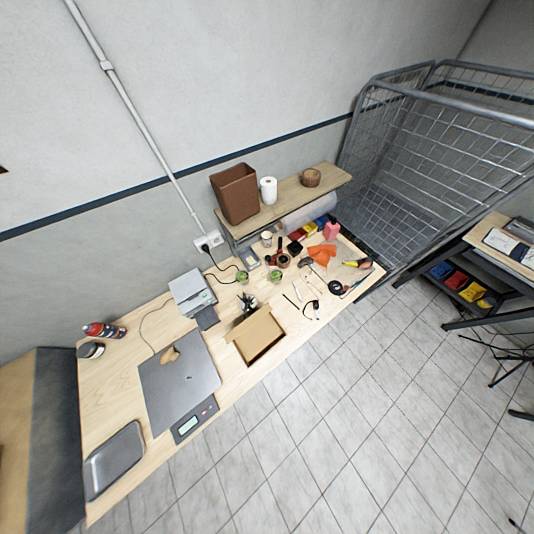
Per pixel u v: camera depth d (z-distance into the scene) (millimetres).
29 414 644
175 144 559
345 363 1586
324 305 977
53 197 480
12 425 628
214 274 1093
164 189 636
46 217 500
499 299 1473
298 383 1509
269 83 594
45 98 368
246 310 845
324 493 1176
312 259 1093
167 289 1045
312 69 645
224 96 546
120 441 687
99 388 781
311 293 1017
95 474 640
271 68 567
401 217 1350
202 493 1182
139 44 389
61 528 560
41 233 519
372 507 1142
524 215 1219
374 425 1358
